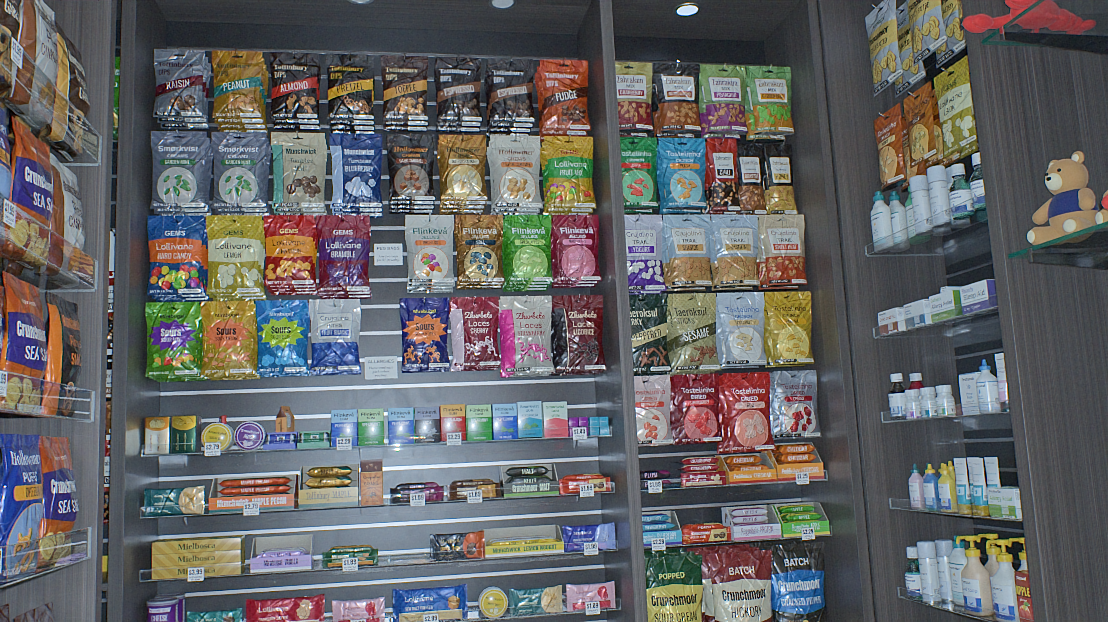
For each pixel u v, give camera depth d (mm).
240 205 2432
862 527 2453
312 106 2498
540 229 2562
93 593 1542
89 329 1605
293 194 2446
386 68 2555
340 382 2584
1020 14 1805
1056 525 1809
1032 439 1828
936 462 2497
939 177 2237
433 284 2531
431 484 2442
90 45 1679
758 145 2761
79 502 1560
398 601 2362
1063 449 1837
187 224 2401
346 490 2376
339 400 2576
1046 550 1797
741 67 2751
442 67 2588
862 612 2423
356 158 2494
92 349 1601
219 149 2439
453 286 2681
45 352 1380
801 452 2617
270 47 2694
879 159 2557
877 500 2451
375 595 2513
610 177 2480
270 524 2494
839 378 2525
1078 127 1960
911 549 2390
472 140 2570
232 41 2677
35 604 1524
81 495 1562
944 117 2249
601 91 2556
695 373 2686
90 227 1631
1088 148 1956
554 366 2602
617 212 2468
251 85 2477
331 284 2435
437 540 2396
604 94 2522
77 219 1544
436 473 2591
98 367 1598
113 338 2197
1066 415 1850
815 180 2643
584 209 2645
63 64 1537
